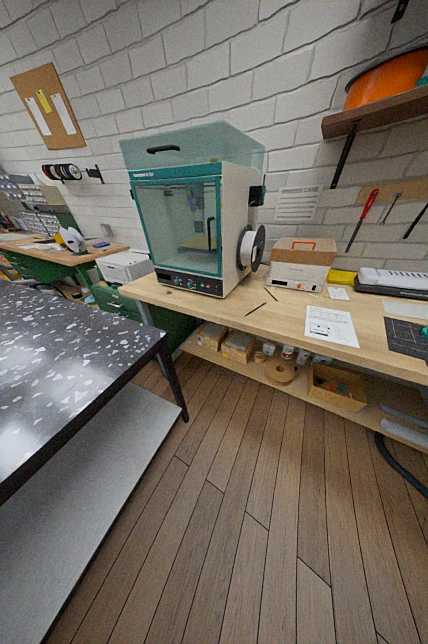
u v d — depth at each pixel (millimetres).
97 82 1076
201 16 777
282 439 1096
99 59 1017
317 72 706
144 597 731
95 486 792
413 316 617
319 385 1149
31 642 580
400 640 688
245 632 681
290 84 744
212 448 1067
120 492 771
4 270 2665
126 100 1047
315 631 685
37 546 692
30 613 608
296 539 812
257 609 706
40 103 1320
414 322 596
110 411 1045
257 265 826
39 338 693
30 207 2130
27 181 1803
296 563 770
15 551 691
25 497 790
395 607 723
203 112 906
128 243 1687
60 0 986
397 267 882
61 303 917
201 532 828
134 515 877
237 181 581
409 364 460
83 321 779
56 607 607
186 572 759
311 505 885
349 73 680
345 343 524
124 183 1340
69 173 1415
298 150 817
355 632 689
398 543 819
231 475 969
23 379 542
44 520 735
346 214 856
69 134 1336
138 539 825
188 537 819
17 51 1219
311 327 589
